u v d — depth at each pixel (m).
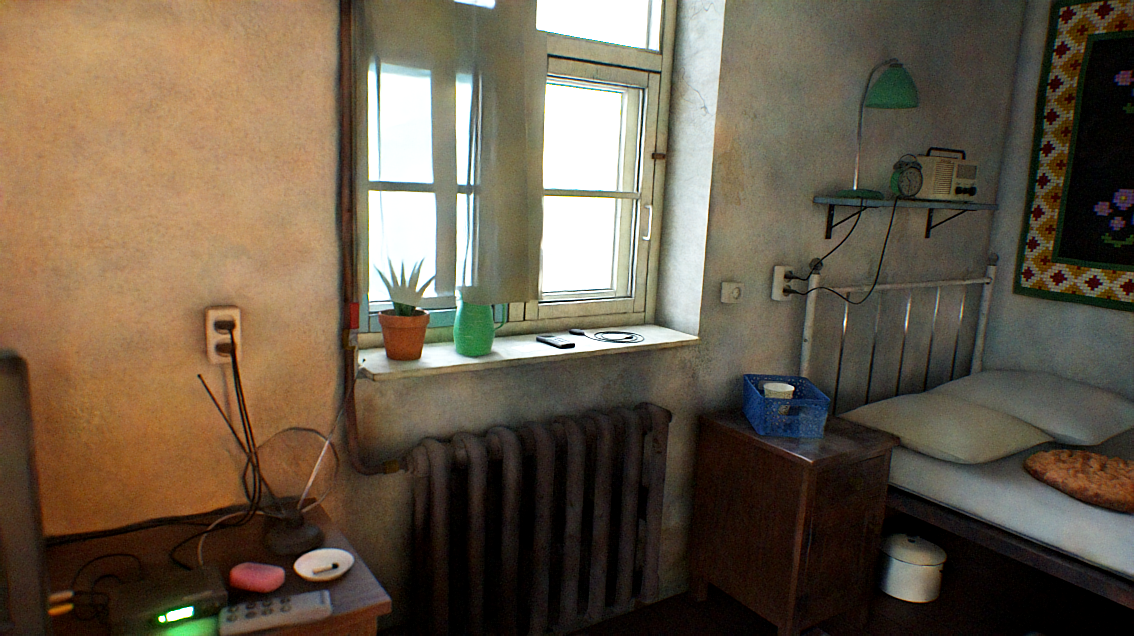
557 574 2.018
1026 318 3.015
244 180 1.471
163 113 1.373
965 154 2.892
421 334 1.782
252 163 1.473
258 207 1.494
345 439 1.689
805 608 2.072
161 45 1.352
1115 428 2.377
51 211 1.306
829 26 2.329
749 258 2.319
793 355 2.528
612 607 2.075
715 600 2.394
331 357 1.635
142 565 1.291
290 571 1.294
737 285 2.252
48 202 1.301
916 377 2.991
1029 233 2.964
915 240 2.807
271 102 1.472
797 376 2.350
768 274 2.382
